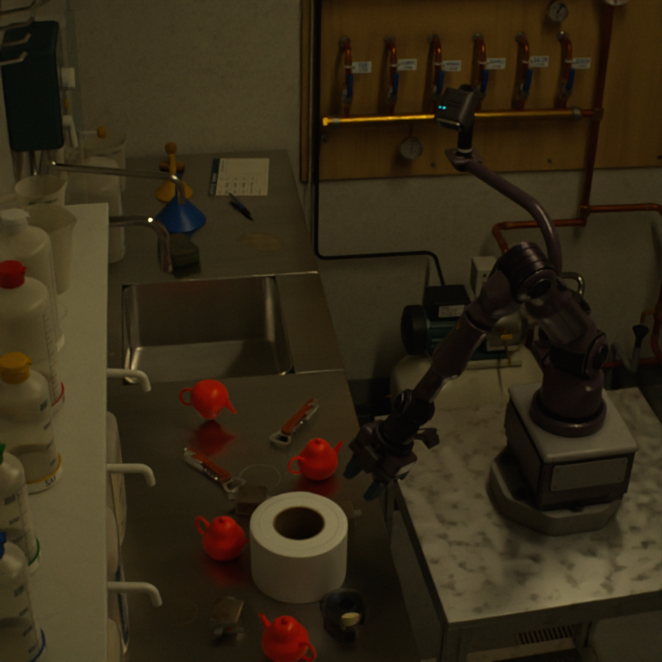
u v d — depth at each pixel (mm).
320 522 1991
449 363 1869
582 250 3674
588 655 2861
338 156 3365
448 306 3386
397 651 1885
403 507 2232
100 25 3072
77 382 1637
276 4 3112
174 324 2822
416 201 3498
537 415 2103
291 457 2266
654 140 3477
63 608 1301
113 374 1921
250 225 2977
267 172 3204
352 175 3404
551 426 2084
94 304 1795
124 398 2402
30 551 1328
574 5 3210
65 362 1674
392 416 1976
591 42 3278
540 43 3260
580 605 2009
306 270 2809
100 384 1635
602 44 3218
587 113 3321
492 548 2111
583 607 2013
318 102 3245
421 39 3206
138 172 2513
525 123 3390
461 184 3488
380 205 3489
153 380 2742
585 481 2090
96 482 1472
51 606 1303
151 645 1883
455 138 3385
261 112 3276
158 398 2404
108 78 3156
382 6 3139
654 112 3426
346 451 2283
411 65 3169
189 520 2120
